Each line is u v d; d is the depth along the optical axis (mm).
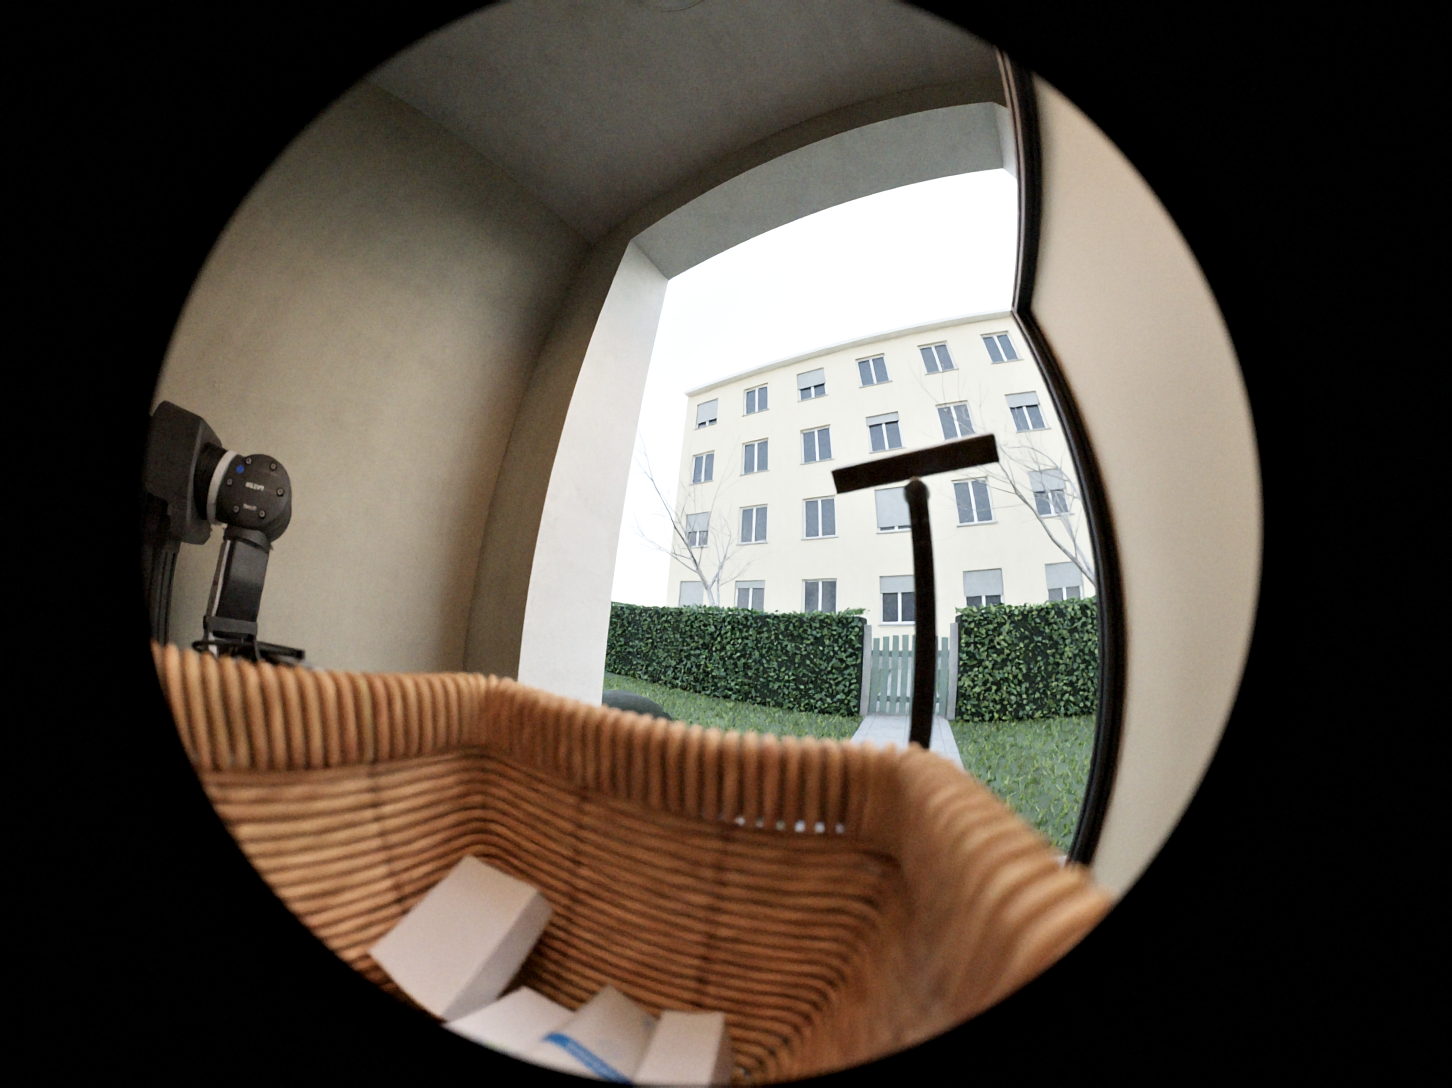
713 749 153
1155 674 107
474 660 637
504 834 166
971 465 254
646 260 916
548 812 171
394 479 584
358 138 292
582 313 826
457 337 701
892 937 71
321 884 51
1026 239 185
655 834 151
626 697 1094
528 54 344
